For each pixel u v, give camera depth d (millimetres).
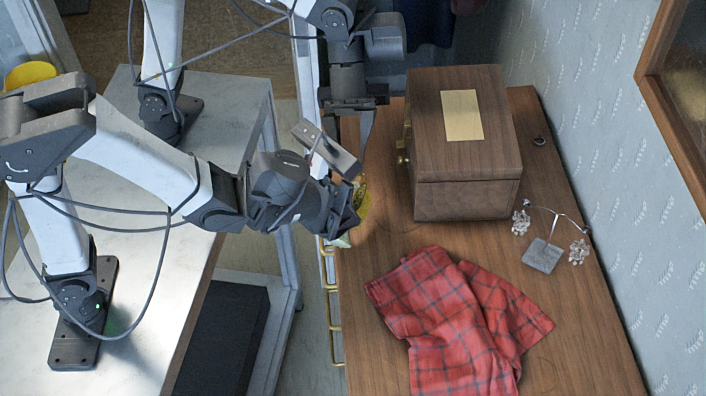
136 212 879
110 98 1381
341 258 1172
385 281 1140
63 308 929
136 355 1050
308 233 2279
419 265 1140
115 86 1401
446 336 1069
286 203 948
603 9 1081
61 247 927
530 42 1447
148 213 887
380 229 1206
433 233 1197
